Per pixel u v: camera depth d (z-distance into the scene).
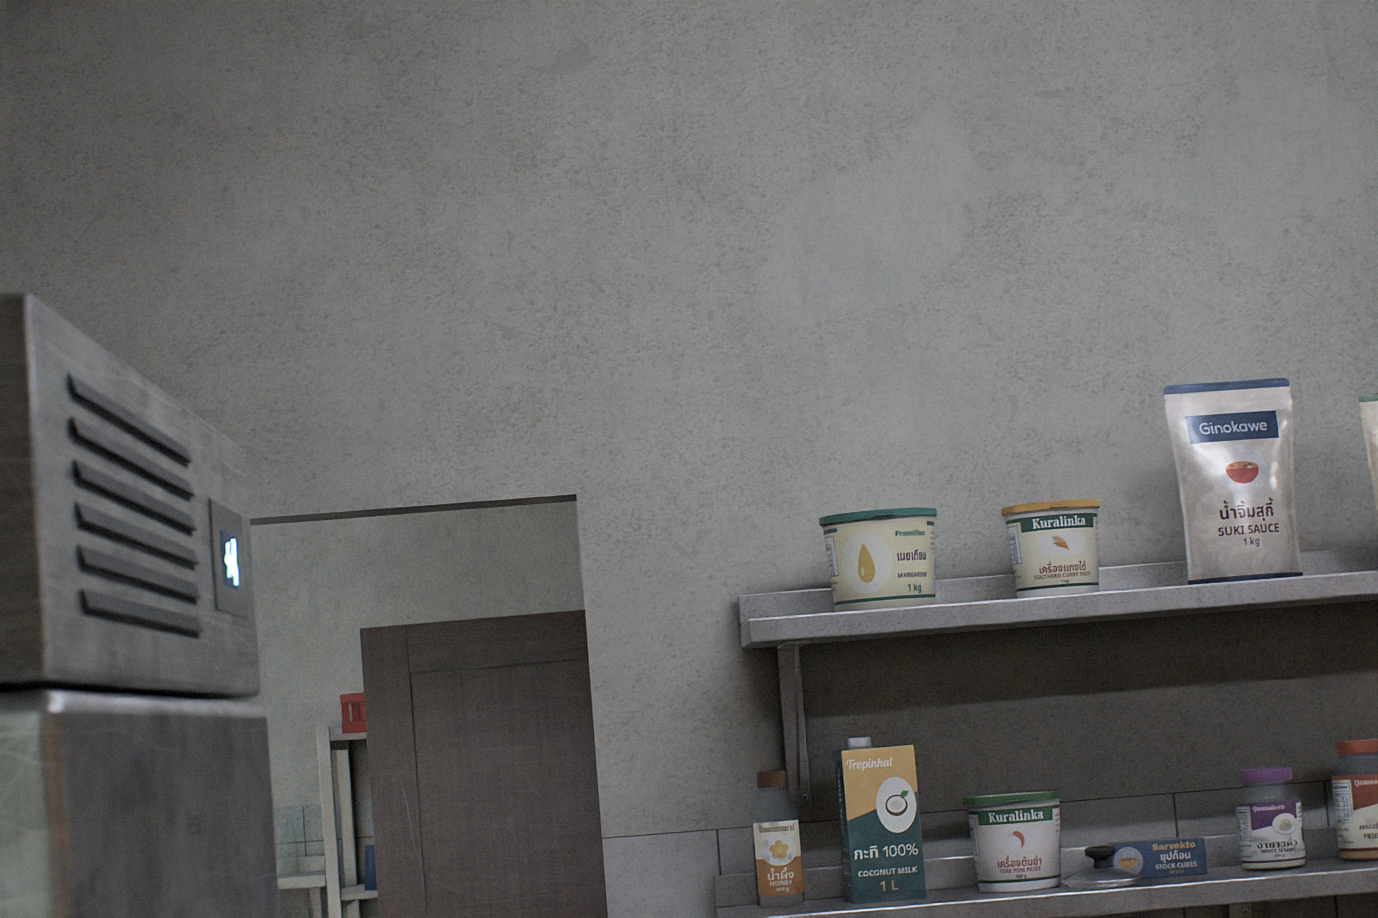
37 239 3.823
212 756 1.683
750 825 3.774
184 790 1.568
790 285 3.839
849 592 3.617
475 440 3.811
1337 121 3.875
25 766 1.246
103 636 1.380
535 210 3.840
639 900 3.763
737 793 3.778
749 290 3.837
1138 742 3.795
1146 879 3.628
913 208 3.852
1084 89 3.871
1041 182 3.858
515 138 3.848
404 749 6.535
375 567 7.909
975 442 3.825
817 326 3.835
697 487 3.812
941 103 3.865
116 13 3.852
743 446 3.818
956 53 3.872
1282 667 3.808
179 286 3.821
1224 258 3.855
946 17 3.876
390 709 6.547
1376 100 3.878
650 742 3.781
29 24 3.848
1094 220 3.855
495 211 3.839
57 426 1.304
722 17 3.869
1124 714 3.798
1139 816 3.786
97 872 1.297
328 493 3.801
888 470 3.820
